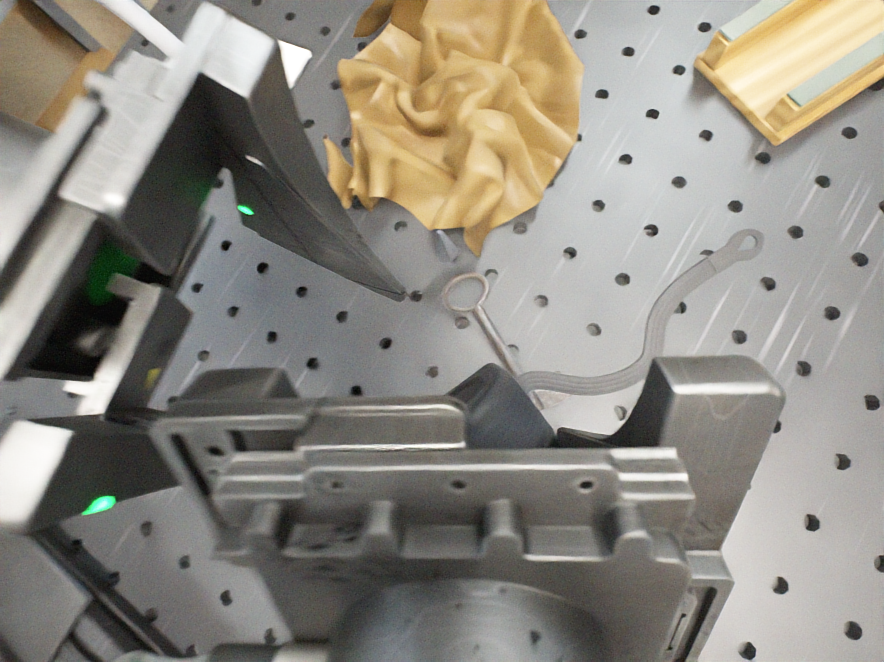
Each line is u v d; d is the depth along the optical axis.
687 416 0.086
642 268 0.401
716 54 0.402
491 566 0.076
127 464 0.111
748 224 0.394
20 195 0.092
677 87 0.431
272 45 0.114
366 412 0.084
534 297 0.411
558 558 0.073
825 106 0.393
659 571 0.073
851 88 0.392
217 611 0.398
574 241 0.416
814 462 0.350
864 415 0.351
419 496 0.075
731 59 0.412
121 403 0.148
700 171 0.411
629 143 0.427
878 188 0.384
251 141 0.129
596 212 0.418
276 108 0.127
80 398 0.463
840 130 0.398
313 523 0.081
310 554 0.077
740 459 0.091
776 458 0.355
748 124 0.412
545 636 0.073
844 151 0.394
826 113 0.401
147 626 0.398
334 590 0.083
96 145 0.099
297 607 0.087
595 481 0.071
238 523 0.083
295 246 0.197
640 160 0.422
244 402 0.088
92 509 0.105
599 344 0.393
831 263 0.377
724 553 0.347
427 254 0.436
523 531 0.077
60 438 0.089
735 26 0.385
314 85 0.498
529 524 0.078
